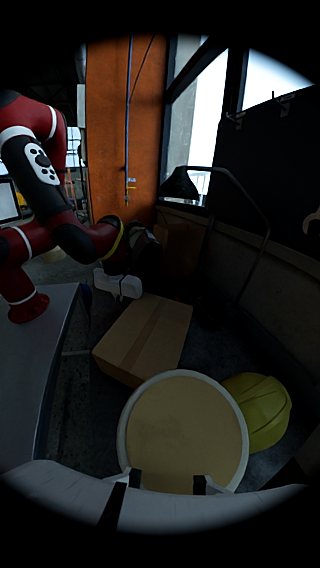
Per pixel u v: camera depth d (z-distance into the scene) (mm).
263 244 435
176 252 730
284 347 455
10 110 138
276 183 342
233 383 295
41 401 287
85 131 939
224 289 767
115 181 1283
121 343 361
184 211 1018
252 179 415
